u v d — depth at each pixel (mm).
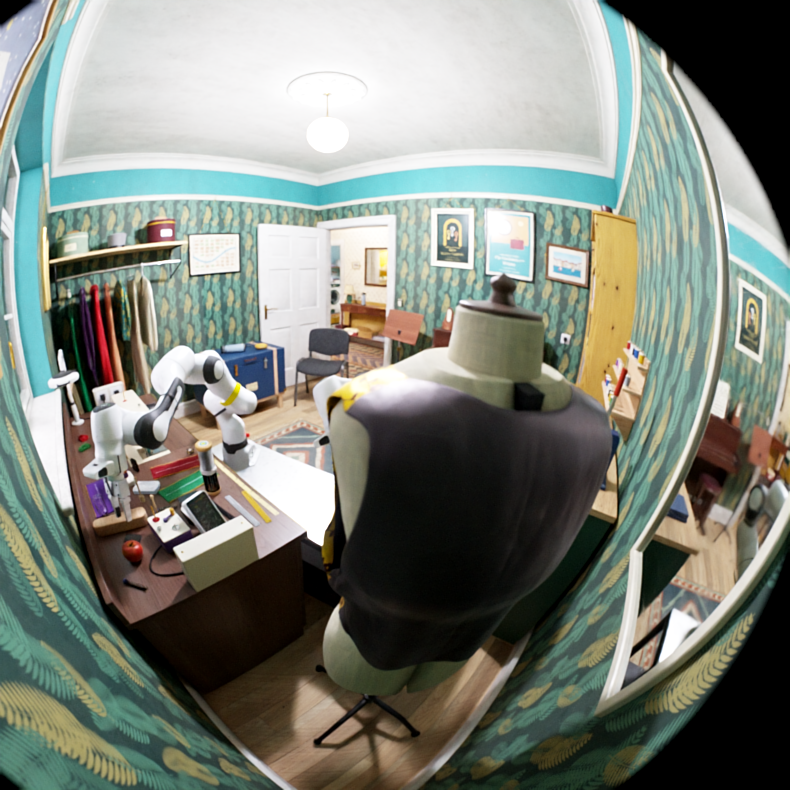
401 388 287
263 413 3477
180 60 819
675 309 458
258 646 994
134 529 882
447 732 653
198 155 2405
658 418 544
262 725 751
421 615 289
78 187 1818
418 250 3047
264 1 453
